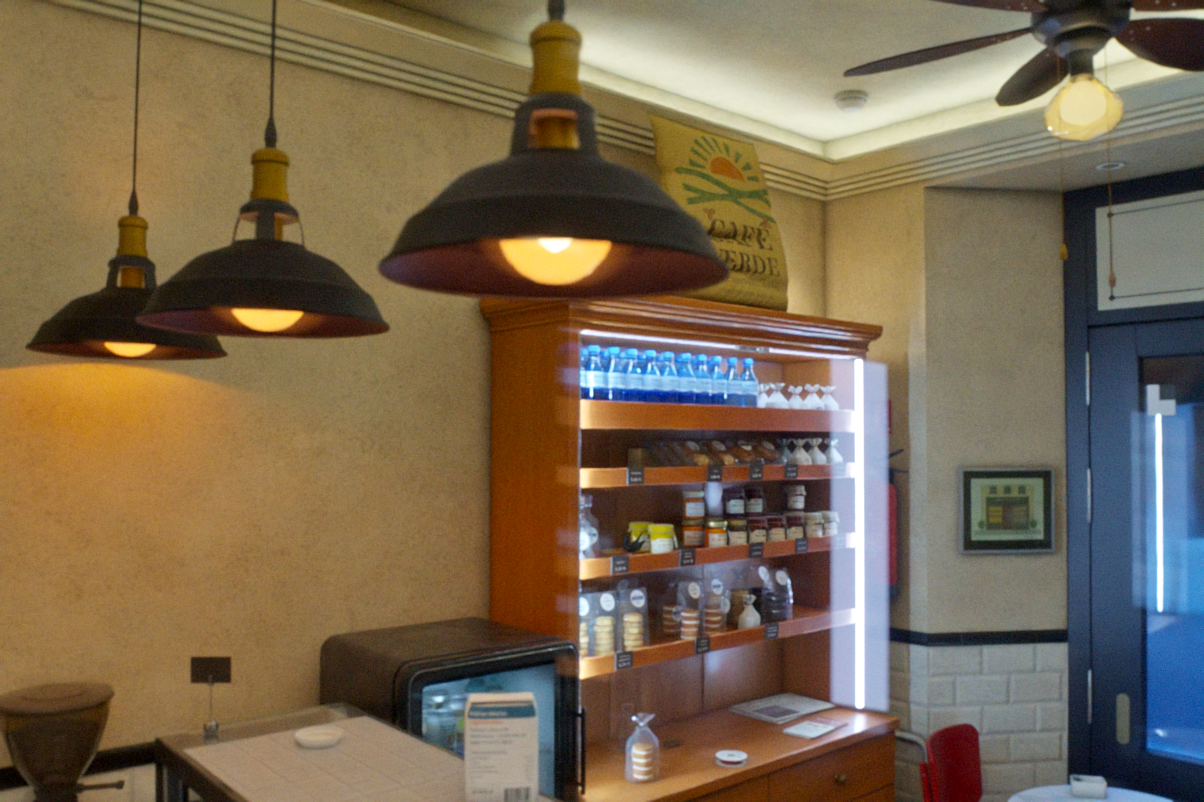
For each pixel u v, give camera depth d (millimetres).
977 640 3357
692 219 953
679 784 2528
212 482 2203
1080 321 3392
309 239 2368
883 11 2568
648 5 2545
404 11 2551
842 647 3276
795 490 3278
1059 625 3400
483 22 2650
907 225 3441
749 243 2900
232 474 2233
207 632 2186
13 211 1950
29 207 1969
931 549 3358
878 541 3344
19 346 1953
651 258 1147
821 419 3123
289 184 2337
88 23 2047
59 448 1998
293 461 2329
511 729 1428
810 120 3460
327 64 2384
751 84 3112
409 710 1998
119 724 2058
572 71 1018
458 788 1530
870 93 3183
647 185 948
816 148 3691
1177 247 3142
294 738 1781
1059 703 3394
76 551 2014
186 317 1535
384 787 1531
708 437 3238
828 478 3337
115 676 2056
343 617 2402
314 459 2364
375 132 2490
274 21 1481
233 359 2241
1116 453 3289
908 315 3432
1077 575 3380
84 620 2020
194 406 2180
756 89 3157
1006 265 3421
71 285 2019
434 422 2584
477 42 2699
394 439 2506
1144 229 3222
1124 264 3270
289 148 2339
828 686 3315
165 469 2136
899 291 3461
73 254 2023
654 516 3070
